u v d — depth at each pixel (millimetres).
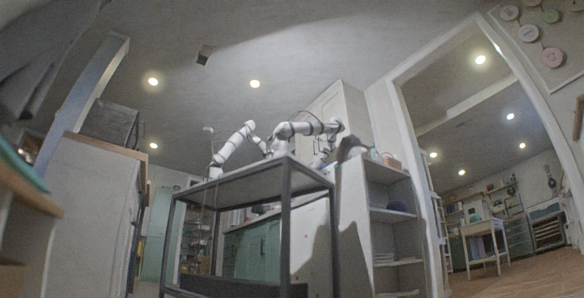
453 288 2078
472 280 2326
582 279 654
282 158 973
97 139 919
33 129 2716
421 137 2939
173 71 2092
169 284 3099
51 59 492
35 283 338
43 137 2819
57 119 1110
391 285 1378
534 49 962
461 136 3131
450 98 2407
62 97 2201
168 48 1840
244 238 2547
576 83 727
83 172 800
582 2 602
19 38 338
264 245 2106
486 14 1296
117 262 756
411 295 1192
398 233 1570
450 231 4767
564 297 581
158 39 1738
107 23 1488
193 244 6100
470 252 3948
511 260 3186
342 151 1629
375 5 1527
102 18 1433
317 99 2460
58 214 438
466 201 4962
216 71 2138
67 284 586
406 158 1748
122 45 1595
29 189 286
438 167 4130
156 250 3193
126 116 1030
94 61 1398
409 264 1411
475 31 1474
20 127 2541
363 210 1221
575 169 697
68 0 496
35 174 364
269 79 2260
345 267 1199
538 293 837
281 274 752
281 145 1268
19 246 344
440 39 1651
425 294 1231
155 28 1634
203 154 3646
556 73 835
